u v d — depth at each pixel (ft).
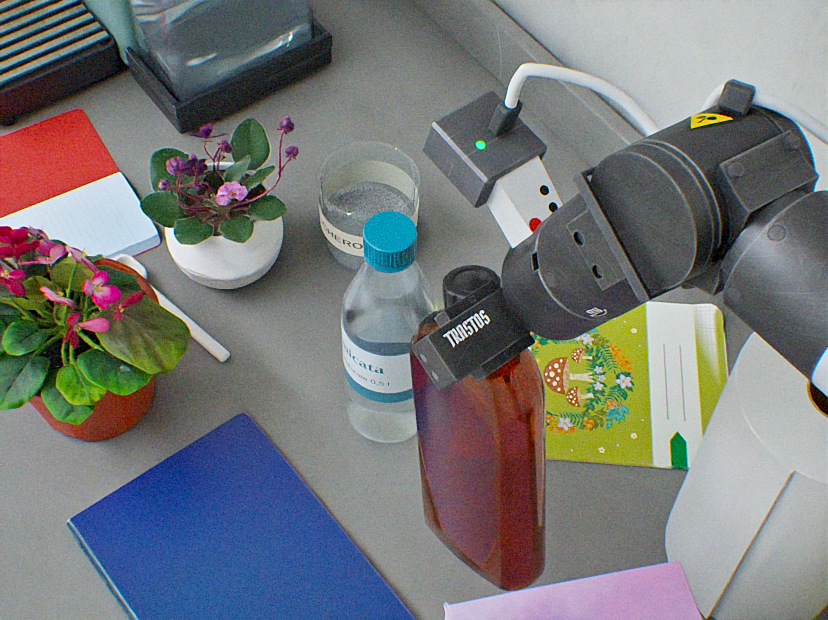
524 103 3.609
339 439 2.952
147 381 2.616
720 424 2.345
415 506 2.853
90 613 2.690
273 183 3.421
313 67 3.629
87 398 2.580
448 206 3.385
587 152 3.454
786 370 2.270
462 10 3.647
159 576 2.713
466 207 3.384
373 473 2.901
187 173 2.925
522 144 1.917
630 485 2.896
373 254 2.433
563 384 3.046
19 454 2.913
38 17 3.585
